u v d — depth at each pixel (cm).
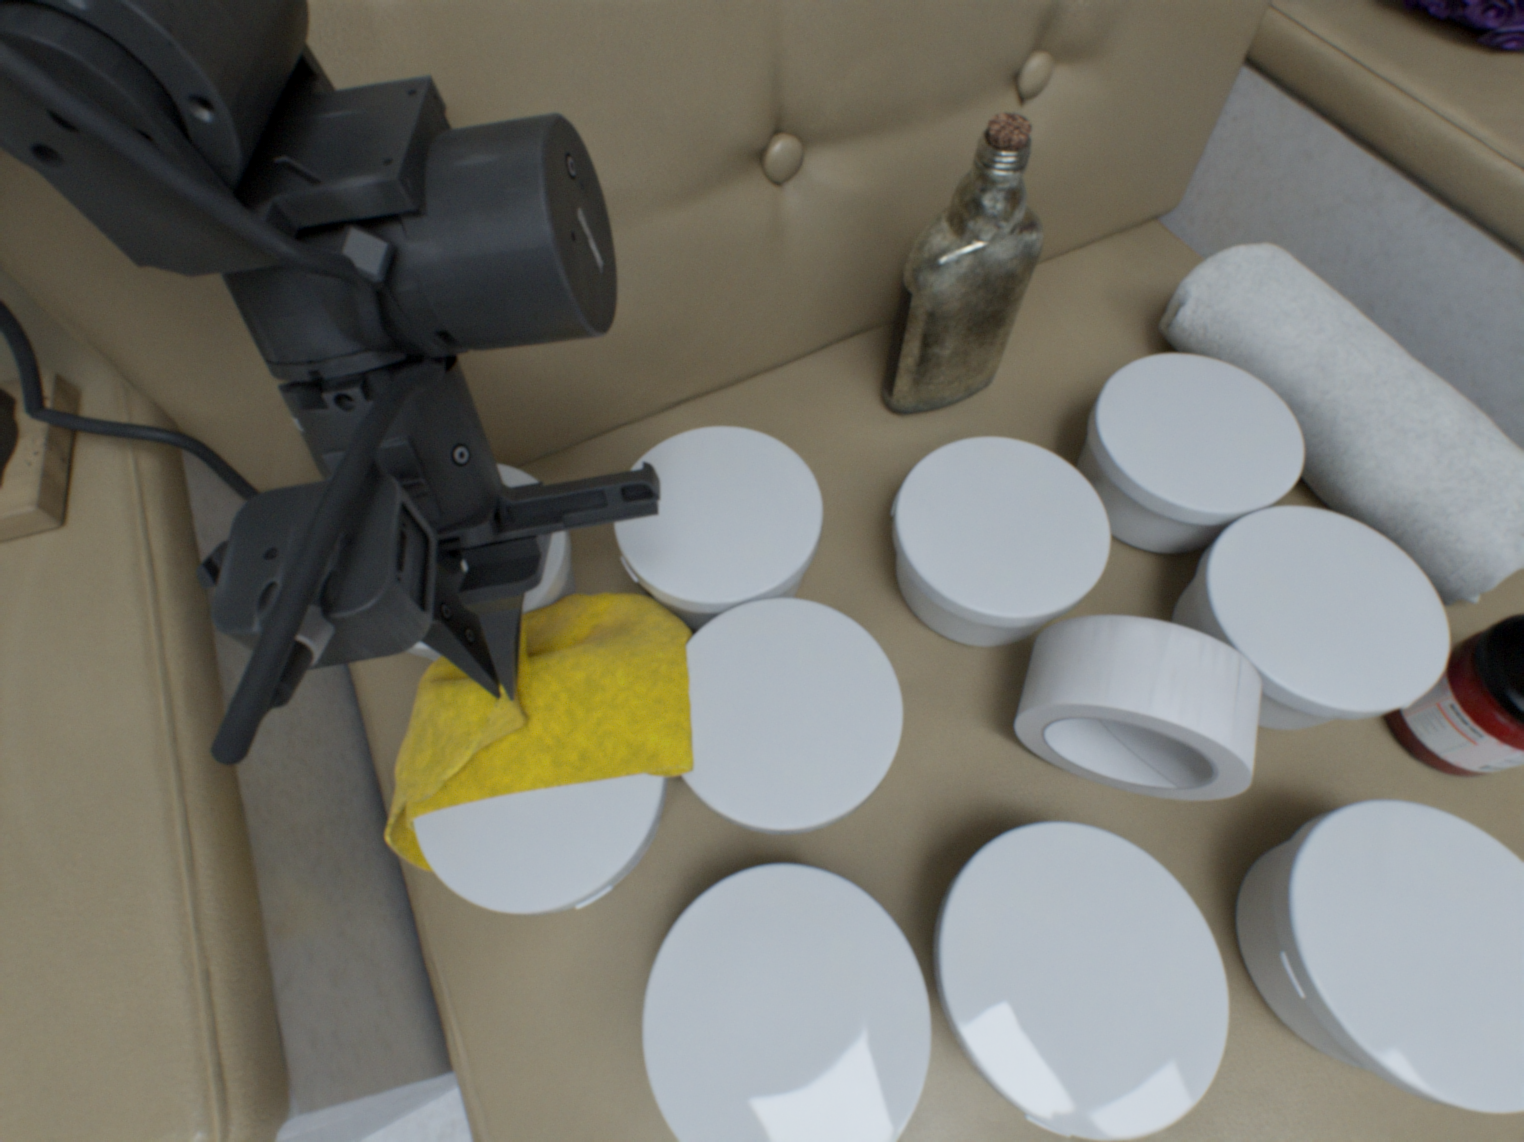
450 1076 39.6
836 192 46.9
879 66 41.5
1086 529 42.5
